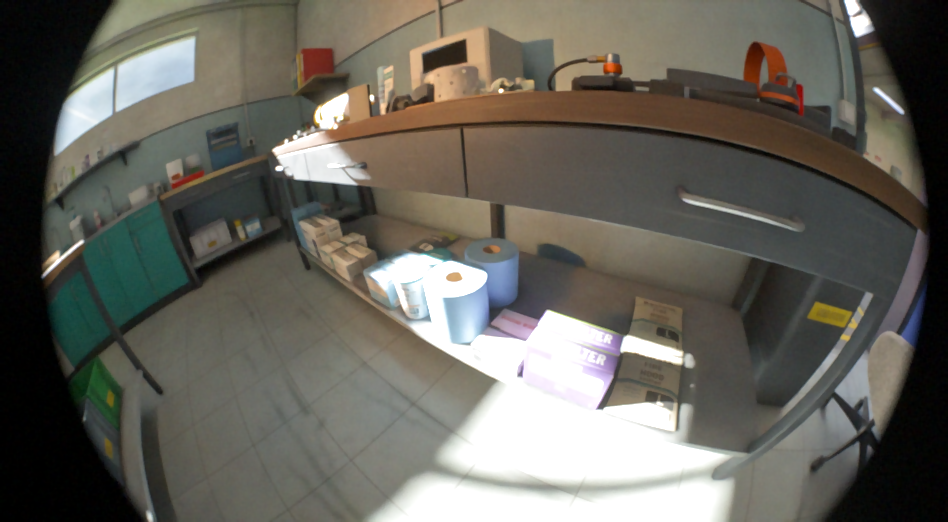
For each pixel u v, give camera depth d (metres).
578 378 0.521
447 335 0.774
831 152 0.096
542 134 0.317
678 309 0.793
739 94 0.232
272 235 2.304
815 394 0.153
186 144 1.296
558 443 0.612
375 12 1.205
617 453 0.542
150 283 0.899
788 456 0.231
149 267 0.892
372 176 0.578
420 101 0.589
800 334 0.361
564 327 0.605
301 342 0.996
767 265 0.639
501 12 0.861
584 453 0.567
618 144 0.268
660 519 0.307
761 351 0.513
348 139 0.618
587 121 0.275
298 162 0.879
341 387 0.803
